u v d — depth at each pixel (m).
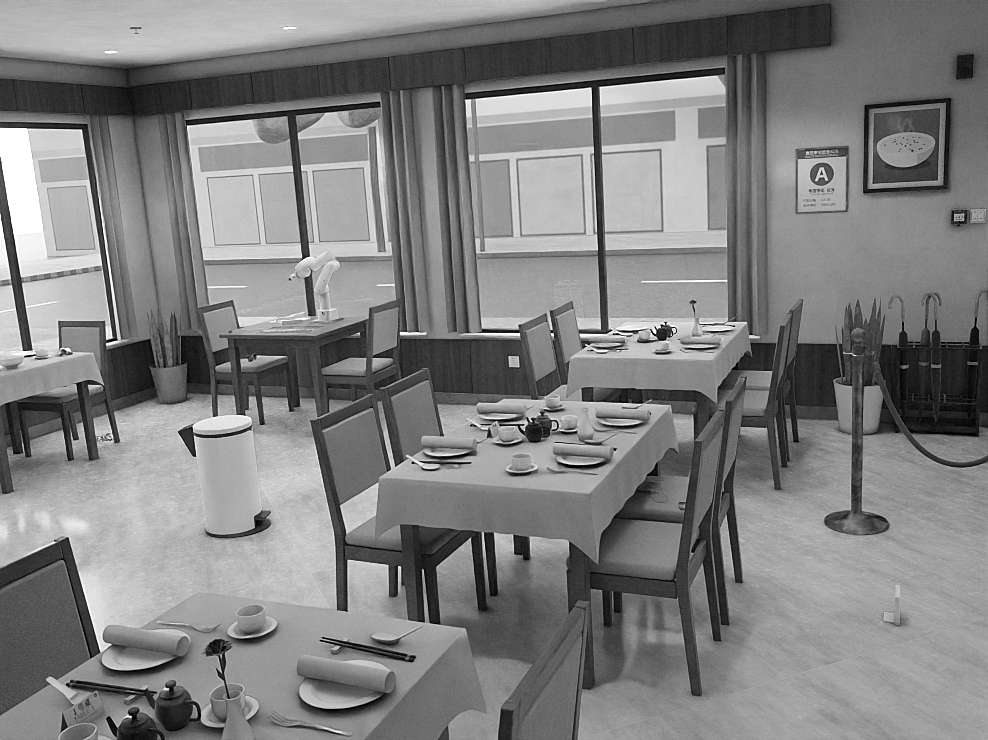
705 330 6.074
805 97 6.276
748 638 3.724
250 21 6.280
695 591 4.152
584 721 3.241
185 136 8.191
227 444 5.047
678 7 6.465
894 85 6.063
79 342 7.149
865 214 6.282
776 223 6.509
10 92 7.155
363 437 4.014
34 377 6.260
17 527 5.512
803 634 3.730
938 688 3.311
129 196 8.397
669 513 3.829
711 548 3.652
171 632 2.370
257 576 4.605
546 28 6.841
